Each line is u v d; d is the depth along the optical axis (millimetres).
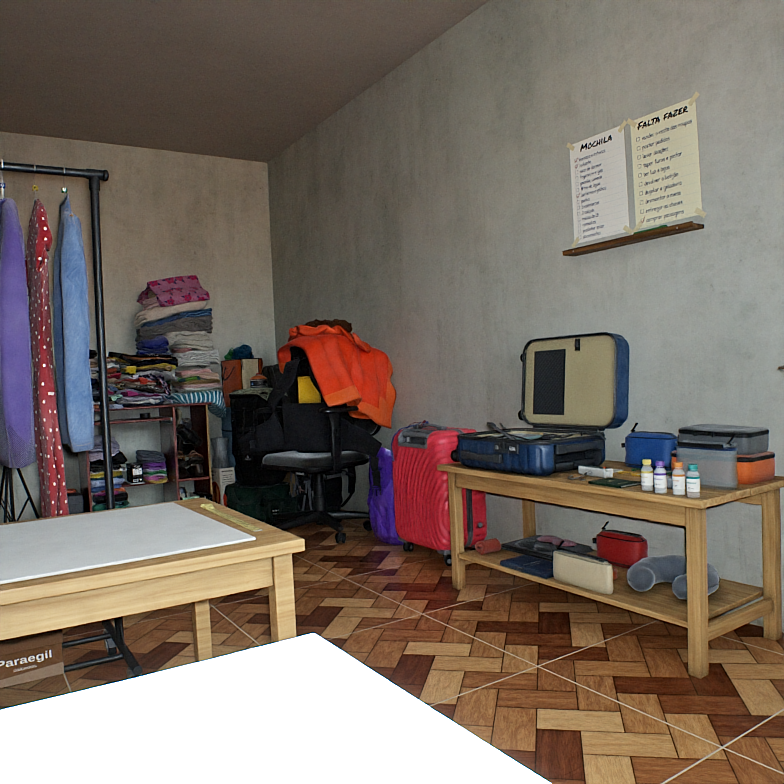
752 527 2176
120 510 1726
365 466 4260
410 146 3678
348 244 4298
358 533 3813
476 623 2349
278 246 5204
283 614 1357
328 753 179
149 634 2371
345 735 188
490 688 1852
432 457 3066
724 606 1960
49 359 1824
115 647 2173
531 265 2963
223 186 5122
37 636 1774
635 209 2492
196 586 1274
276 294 5278
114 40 3264
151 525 1523
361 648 2178
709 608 1953
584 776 1414
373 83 3947
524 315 3016
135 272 4776
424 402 3692
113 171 4696
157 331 4462
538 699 1773
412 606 2558
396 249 3845
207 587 1285
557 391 2723
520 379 3059
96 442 4202
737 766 1406
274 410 3789
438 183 3488
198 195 5019
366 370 3810
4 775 197
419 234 3651
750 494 1910
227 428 4698
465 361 3380
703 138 2247
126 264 4743
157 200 4859
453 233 3407
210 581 1288
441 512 3041
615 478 2158
